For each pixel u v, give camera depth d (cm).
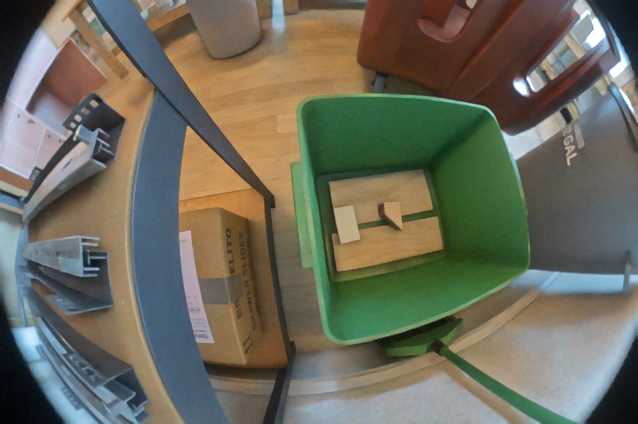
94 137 6.5
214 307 28.7
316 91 69.0
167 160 12.7
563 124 88.1
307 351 51.4
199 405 8.1
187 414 6.4
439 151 54.0
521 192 29.2
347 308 35.2
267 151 63.3
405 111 35.3
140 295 7.9
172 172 13.5
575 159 19.1
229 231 35.0
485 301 53.4
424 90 72.4
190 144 63.1
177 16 57.7
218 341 27.4
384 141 46.4
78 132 5.0
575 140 18.7
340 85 70.1
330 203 60.1
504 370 19.3
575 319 14.0
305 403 28.5
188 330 11.6
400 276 50.1
